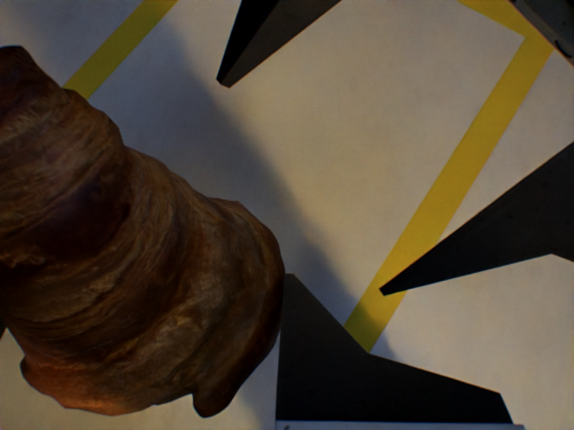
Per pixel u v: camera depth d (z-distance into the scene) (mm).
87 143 93
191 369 127
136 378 116
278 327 138
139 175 104
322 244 373
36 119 87
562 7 118
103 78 414
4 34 427
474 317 358
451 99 410
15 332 113
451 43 426
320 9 154
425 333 355
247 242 136
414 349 351
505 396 342
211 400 127
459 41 427
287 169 391
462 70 419
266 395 342
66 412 337
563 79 417
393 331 355
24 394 341
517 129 403
